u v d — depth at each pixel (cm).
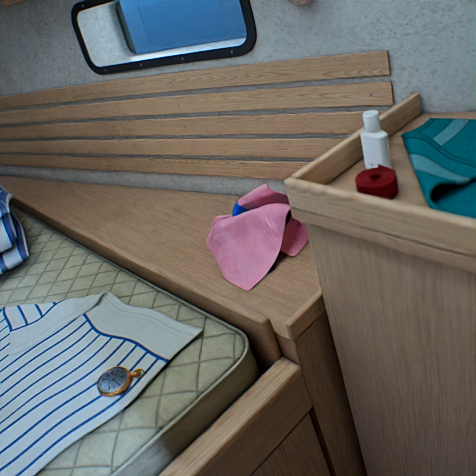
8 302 83.7
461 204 48.8
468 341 47.7
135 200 118.6
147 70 103.3
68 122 128.3
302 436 69.1
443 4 68.0
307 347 66.2
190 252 89.9
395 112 70.9
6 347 69.8
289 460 67.5
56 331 71.8
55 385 60.4
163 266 87.1
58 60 116.8
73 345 67.9
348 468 83.3
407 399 61.6
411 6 70.4
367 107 82.8
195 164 110.3
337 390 74.8
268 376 64.1
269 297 72.9
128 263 87.6
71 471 47.9
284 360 66.4
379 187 52.3
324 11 77.4
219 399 59.8
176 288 77.4
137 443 51.3
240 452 58.3
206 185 113.4
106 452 50.0
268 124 94.1
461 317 46.8
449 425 57.7
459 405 54.2
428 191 48.9
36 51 119.5
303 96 86.9
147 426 53.1
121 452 50.1
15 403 58.0
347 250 54.6
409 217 44.1
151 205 113.8
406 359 57.1
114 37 114.2
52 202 129.7
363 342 62.1
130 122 113.9
